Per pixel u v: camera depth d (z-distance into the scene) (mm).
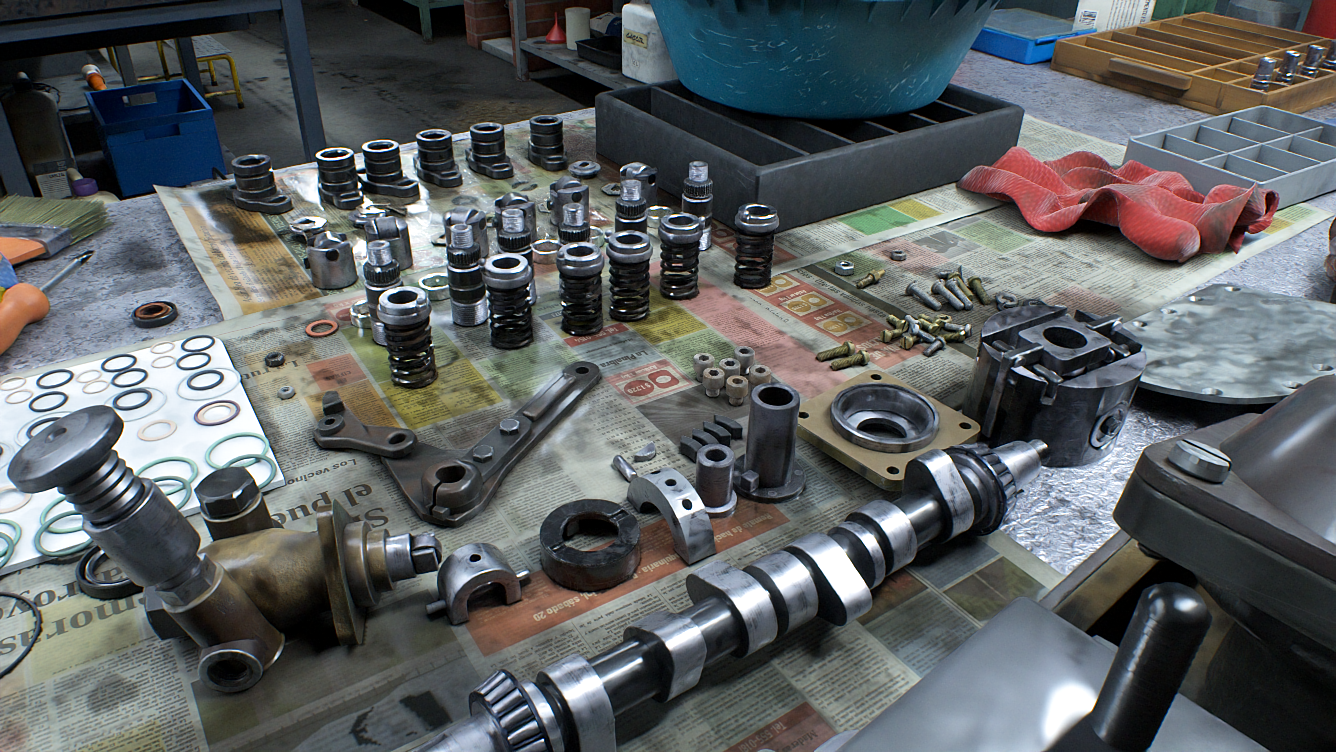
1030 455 468
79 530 450
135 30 2047
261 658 375
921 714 124
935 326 626
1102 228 785
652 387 571
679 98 873
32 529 451
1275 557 123
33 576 430
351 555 392
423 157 834
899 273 707
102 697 376
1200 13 1356
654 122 817
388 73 4356
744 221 653
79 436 315
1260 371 553
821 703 381
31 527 452
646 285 633
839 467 510
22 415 528
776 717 375
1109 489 501
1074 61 1183
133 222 762
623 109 850
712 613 372
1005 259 731
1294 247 765
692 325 634
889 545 412
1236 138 901
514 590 419
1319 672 126
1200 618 107
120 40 2039
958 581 440
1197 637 107
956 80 1156
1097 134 995
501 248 630
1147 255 743
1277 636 130
